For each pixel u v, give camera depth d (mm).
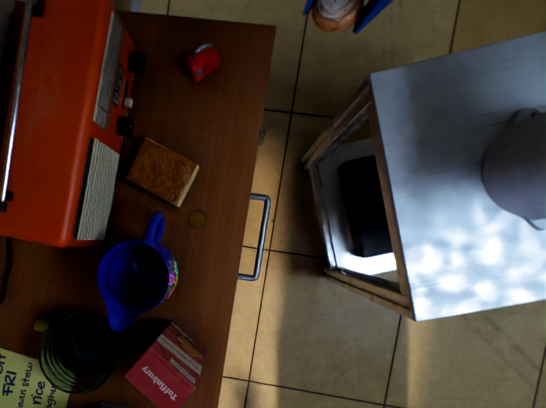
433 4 1400
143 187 650
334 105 1452
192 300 686
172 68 665
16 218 535
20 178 531
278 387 1536
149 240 588
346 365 1506
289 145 1476
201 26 656
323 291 1497
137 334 699
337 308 1496
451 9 1395
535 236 691
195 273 683
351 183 1224
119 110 623
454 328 1461
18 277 714
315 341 1512
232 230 672
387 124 703
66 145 522
